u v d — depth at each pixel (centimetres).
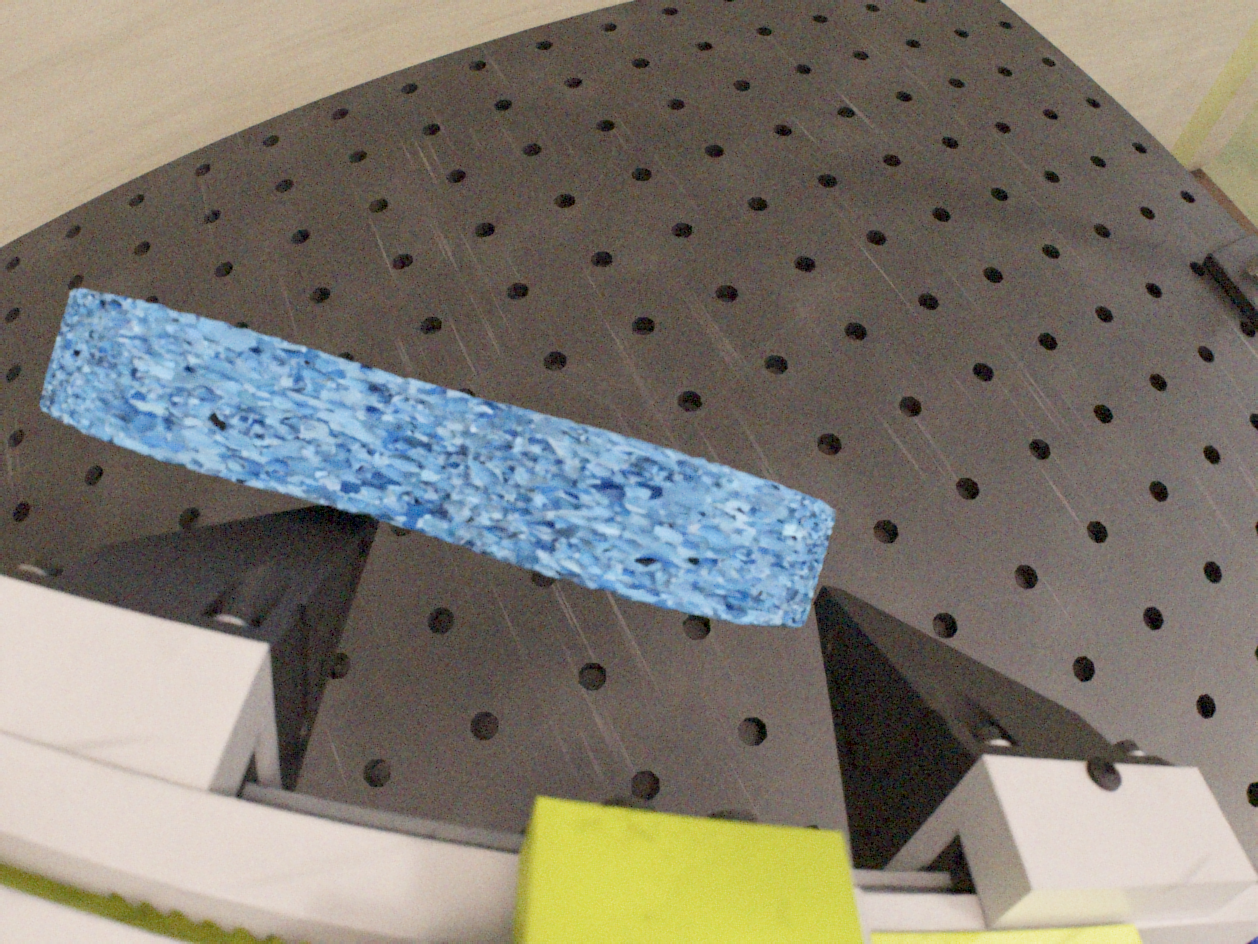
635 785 33.3
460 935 6.2
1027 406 39.9
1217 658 33.7
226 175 48.3
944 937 8.1
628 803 6.9
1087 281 43.7
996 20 55.8
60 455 39.3
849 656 14.2
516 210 46.0
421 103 50.6
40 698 6.9
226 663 8.0
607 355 41.4
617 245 44.6
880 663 12.8
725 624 35.2
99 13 50.2
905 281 43.5
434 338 42.0
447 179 47.7
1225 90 137.7
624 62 52.2
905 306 42.7
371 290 43.5
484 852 6.9
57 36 49.8
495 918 6.4
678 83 51.1
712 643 34.8
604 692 33.9
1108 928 8.4
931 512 37.4
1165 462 38.4
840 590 15.8
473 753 32.8
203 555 10.4
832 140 48.6
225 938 6.3
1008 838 8.5
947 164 47.8
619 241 44.8
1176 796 9.5
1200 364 41.2
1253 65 133.2
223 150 49.5
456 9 66.1
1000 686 12.4
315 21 60.8
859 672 13.5
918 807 10.7
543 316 42.5
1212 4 109.3
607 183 46.8
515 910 6.4
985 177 47.3
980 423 39.5
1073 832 8.7
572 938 5.5
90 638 7.7
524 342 41.8
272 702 8.9
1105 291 43.4
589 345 41.7
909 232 45.1
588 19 54.6
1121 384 40.5
